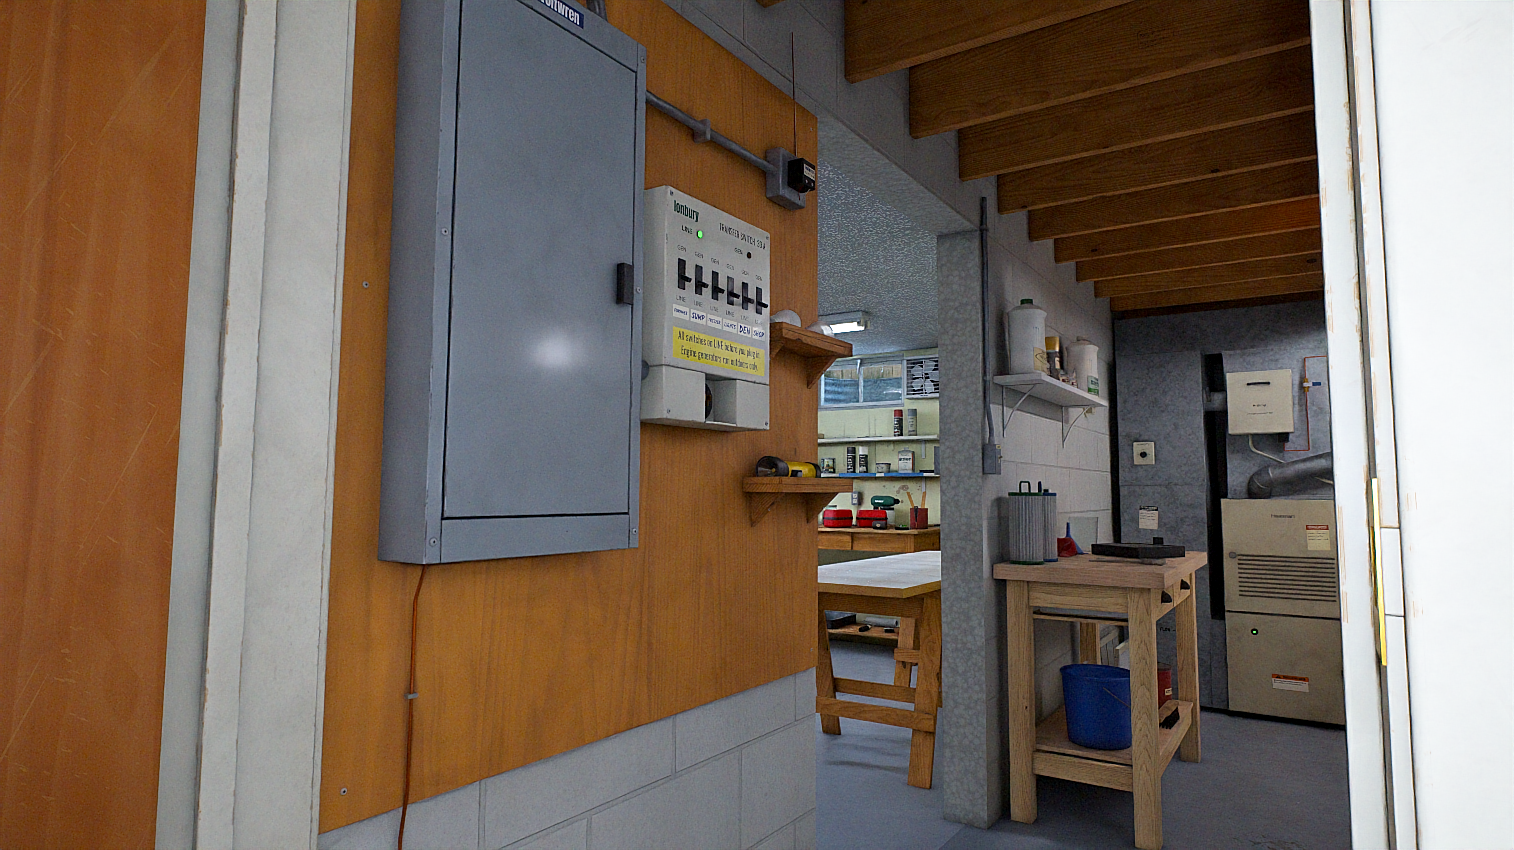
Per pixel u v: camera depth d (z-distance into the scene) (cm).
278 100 87.5
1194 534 435.3
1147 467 450.0
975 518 286.5
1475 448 25.2
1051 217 342.0
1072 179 298.5
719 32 167.2
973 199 290.8
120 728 70.4
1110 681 281.6
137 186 73.0
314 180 90.4
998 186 313.4
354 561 98.5
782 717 176.1
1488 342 25.2
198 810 77.8
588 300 119.2
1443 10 26.4
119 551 70.8
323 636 89.7
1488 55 25.7
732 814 160.2
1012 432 317.1
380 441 101.8
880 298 452.7
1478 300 25.4
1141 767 264.0
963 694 284.5
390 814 102.2
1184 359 443.7
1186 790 314.1
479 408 102.9
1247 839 269.7
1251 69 233.4
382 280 102.9
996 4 191.0
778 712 174.9
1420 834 25.4
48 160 67.9
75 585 68.2
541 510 110.5
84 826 68.0
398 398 100.7
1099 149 255.0
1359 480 30.9
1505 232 25.2
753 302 152.4
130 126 72.7
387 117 104.4
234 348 82.0
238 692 81.0
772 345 167.3
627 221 126.8
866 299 455.2
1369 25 28.5
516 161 109.4
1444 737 25.1
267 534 84.9
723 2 168.8
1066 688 292.3
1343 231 31.8
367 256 101.4
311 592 88.3
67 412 68.2
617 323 124.0
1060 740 293.1
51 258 67.8
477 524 102.0
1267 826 280.3
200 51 77.6
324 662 89.7
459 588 110.3
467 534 100.8
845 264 385.5
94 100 70.6
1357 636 30.6
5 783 64.1
